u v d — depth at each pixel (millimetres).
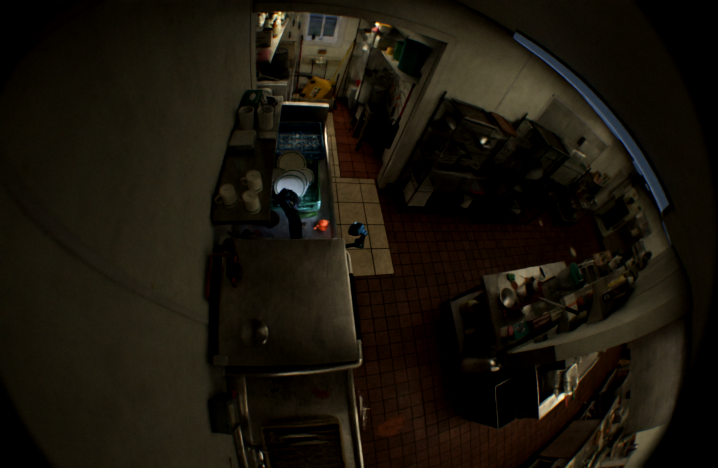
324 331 997
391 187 3369
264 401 1211
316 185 2052
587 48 139
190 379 639
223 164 1210
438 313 2634
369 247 2889
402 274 2798
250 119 1353
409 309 2603
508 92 1903
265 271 1075
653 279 756
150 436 295
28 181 100
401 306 2602
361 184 3347
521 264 3272
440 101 2061
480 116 1981
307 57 3502
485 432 1924
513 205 3223
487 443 1838
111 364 272
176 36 431
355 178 3381
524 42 737
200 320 842
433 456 1754
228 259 1063
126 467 149
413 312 2591
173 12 351
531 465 1405
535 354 1210
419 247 3027
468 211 3264
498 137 1960
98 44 157
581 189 3408
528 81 1722
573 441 1267
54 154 151
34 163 107
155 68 397
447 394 2161
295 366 971
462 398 2125
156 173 533
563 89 1680
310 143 2330
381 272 2761
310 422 1158
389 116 3288
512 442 1823
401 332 2455
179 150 666
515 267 3213
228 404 765
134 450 210
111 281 334
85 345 211
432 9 1224
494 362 1498
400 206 3292
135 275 434
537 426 1932
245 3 943
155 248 545
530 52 1396
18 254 84
